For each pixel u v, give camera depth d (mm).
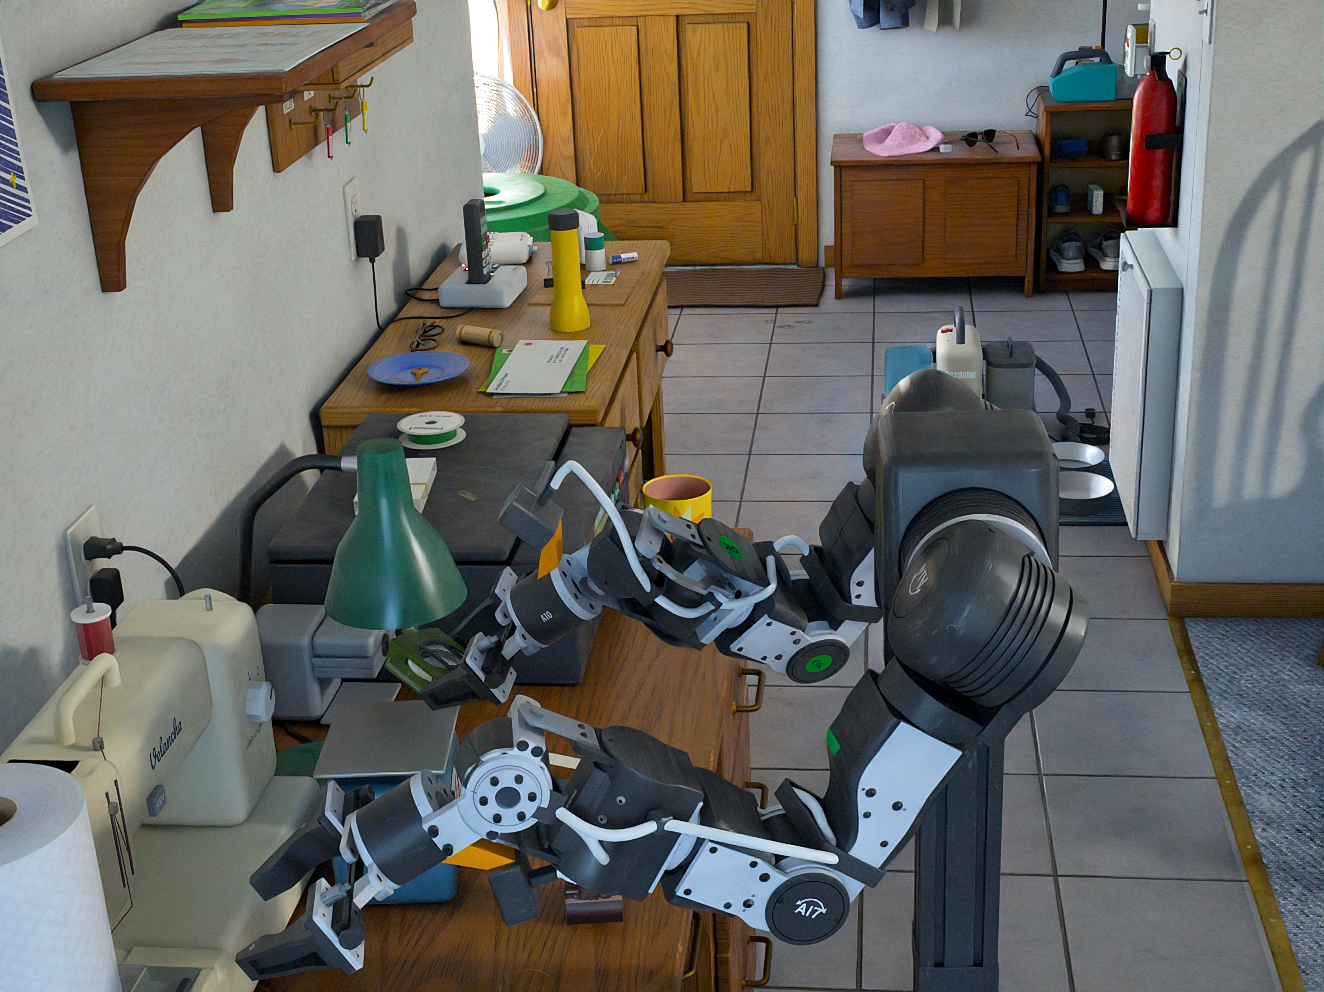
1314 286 3448
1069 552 4044
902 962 2730
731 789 1219
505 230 4026
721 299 5950
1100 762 3226
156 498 2033
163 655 1504
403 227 3070
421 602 1686
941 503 1240
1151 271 3741
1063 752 3263
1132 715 3372
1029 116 6015
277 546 1996
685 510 2244
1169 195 3708
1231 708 3378
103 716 1411
